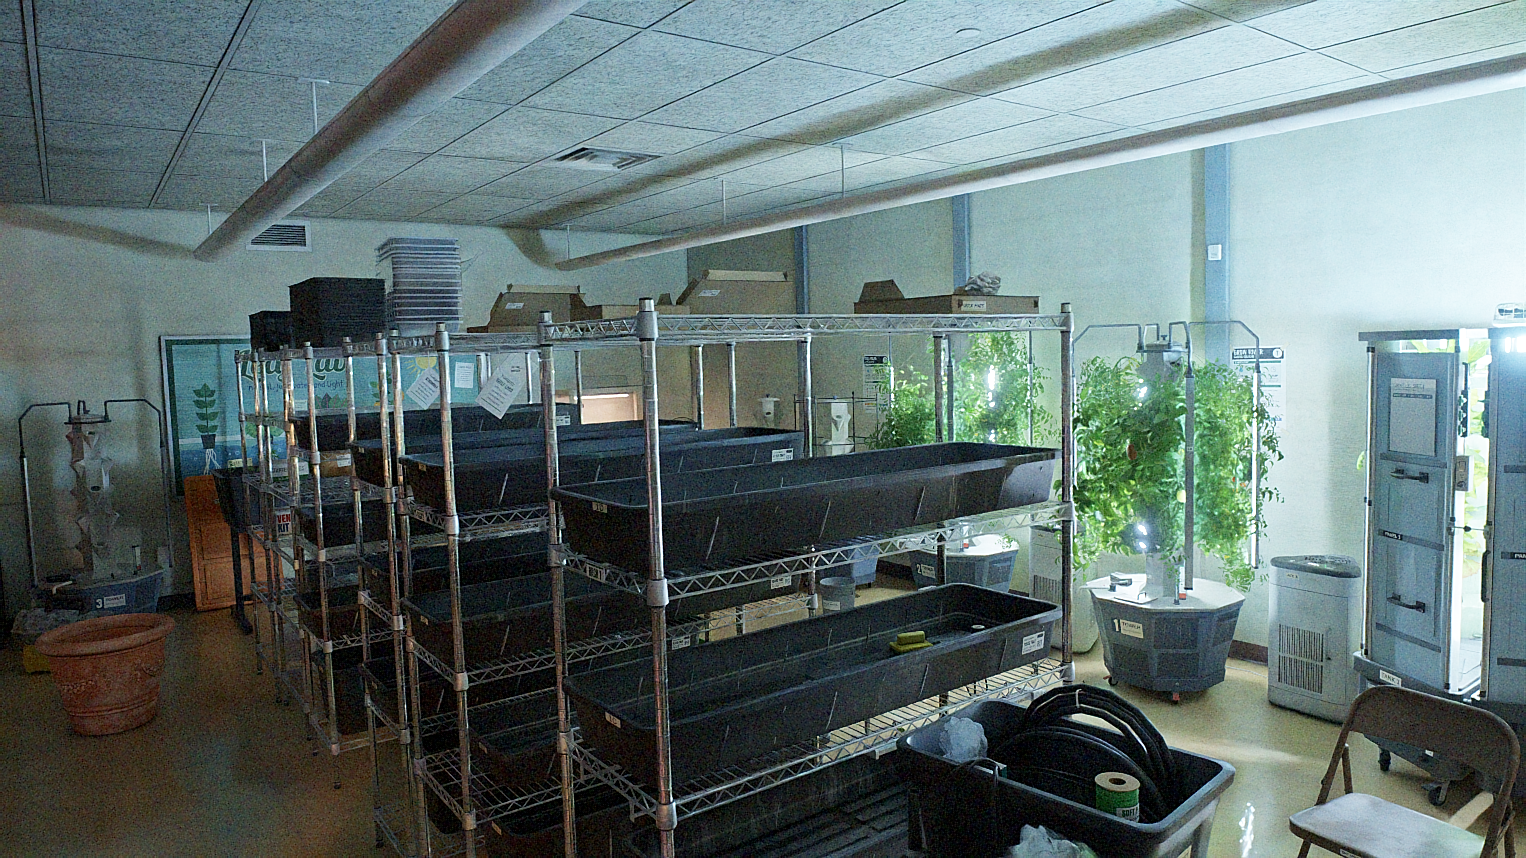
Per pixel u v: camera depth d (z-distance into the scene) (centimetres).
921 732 189.1
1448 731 261.1
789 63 390.3
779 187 685.6
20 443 589.1
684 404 966.6
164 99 410.6
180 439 705.5
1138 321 565.4
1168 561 435.2
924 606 269.0
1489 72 290.8
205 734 461.9
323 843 353.6
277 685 502.7
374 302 396.2
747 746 191.2
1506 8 341.4
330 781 406.6
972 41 368.3
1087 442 479.6
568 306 351.7
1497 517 328.4
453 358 824.3
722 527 184.5
